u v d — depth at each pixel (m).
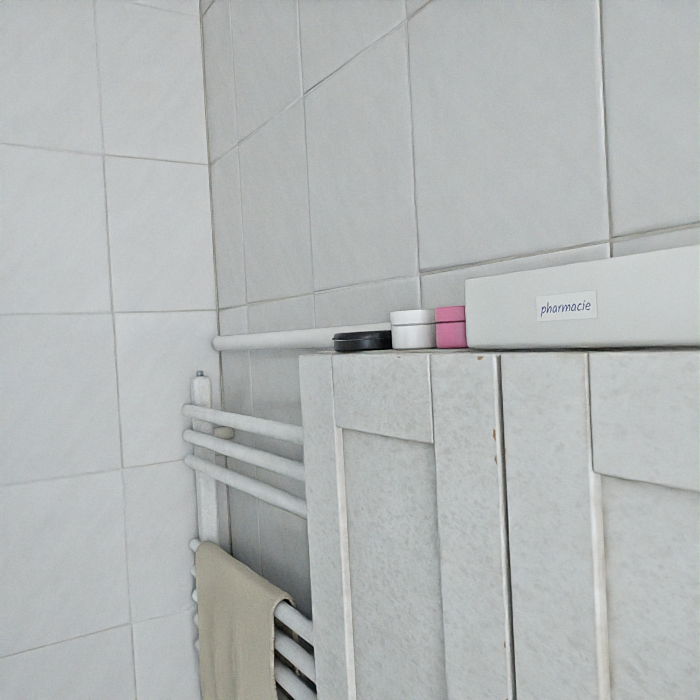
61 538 1.007
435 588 0.460
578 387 0.337
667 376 0.295
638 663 0.324
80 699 1.020
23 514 0.980
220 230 1.111
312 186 0.830
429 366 0.442
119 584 1.052
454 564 0.430
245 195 1.012
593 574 0.336
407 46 0.652
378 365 0.493
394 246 0.687
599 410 0.327
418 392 0.452
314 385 0.581
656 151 0.431
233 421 0.885
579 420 0.337
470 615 0.419
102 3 1.045
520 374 0.371
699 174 0.408
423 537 0.468
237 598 0.887
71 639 1.015
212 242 1.138
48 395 0.999
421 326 0.492
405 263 0.672
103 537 1.040
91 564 1.030
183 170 1.112
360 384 0.516
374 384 0.499
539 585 0.367
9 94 0.975
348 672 0.560
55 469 1.004
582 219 0.484
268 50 0.915
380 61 0.690
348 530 0.558
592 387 0.329
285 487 0.949
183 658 1.106
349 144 0.751
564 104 0.492
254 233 0.992
